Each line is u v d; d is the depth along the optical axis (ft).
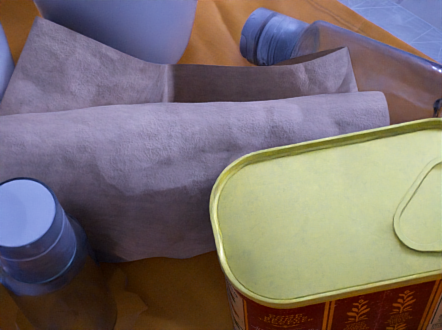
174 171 1.128
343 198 1.031
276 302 0.966
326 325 1.065
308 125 1.169
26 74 1.137
